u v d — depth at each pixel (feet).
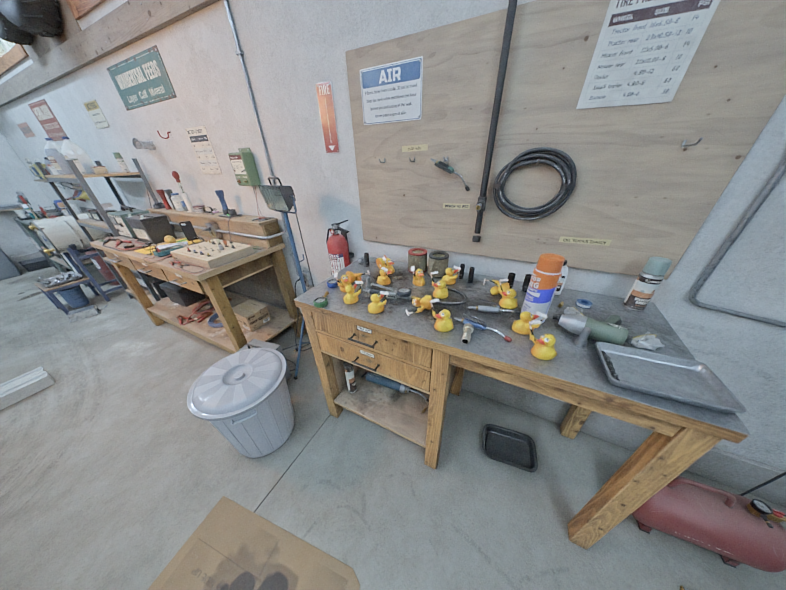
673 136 2.511
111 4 5.172
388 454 4.492
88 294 10.551
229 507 3.895
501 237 3.724
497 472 4.180
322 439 4.776
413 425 4.339
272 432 4.351
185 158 6.484
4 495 4.189
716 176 2.507
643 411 2.028
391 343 3.186
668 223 2.825
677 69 2.313
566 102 2.742
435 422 3.569
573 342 2.630
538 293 2.733
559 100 2.760
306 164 4.807
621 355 2.429
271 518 3.765
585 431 4.657
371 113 3.740
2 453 4.804
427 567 3.262
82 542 3.624
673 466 2.197
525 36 2.652
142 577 3.293
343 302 3.522
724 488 3.890
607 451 4.405
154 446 4.792
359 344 3.535
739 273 2.799
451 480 4.103
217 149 5.763
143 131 6.774
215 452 4.645
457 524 3.622
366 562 3.323
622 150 2.719
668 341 2.591
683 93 2.362
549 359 2.413
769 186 2.390
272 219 5.681
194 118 5.630
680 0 2.145
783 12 1.973
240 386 3.901
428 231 4.225
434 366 3.016
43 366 6.844
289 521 3.725
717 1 2.072
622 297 3.424
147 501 4.022
